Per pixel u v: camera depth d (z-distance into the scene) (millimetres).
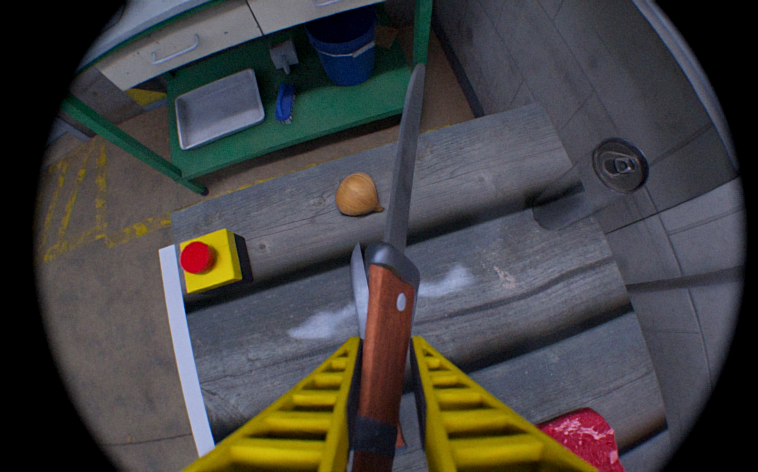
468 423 76
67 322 1291
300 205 452
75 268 1349
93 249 1366
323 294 423
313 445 65
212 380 403
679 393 644
